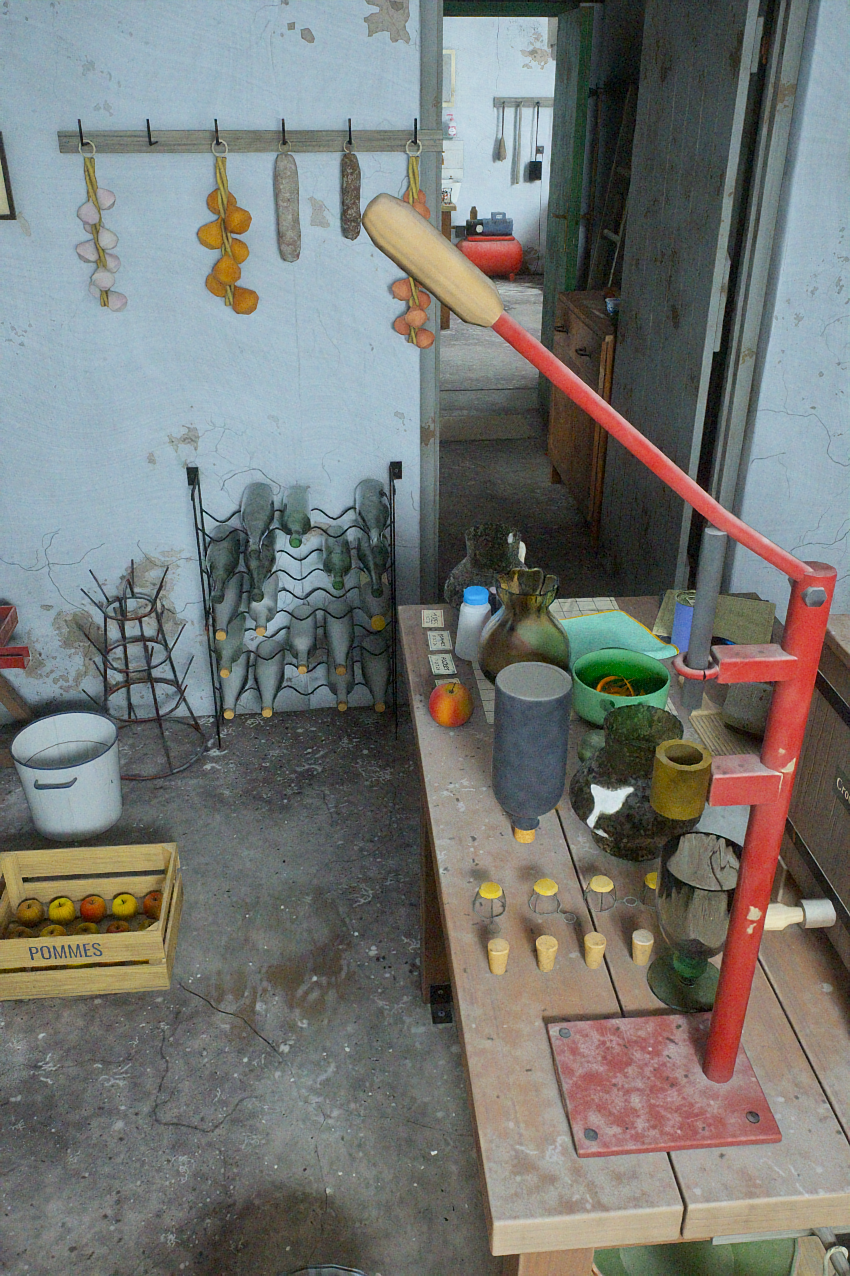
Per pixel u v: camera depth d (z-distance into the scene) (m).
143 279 2.509
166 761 2.888
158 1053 2.031
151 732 3.015
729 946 0.885
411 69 2.349
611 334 3.745
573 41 4.586
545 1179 0.882
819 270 2.639
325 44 2.311
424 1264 1.673
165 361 2.604
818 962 1.097
